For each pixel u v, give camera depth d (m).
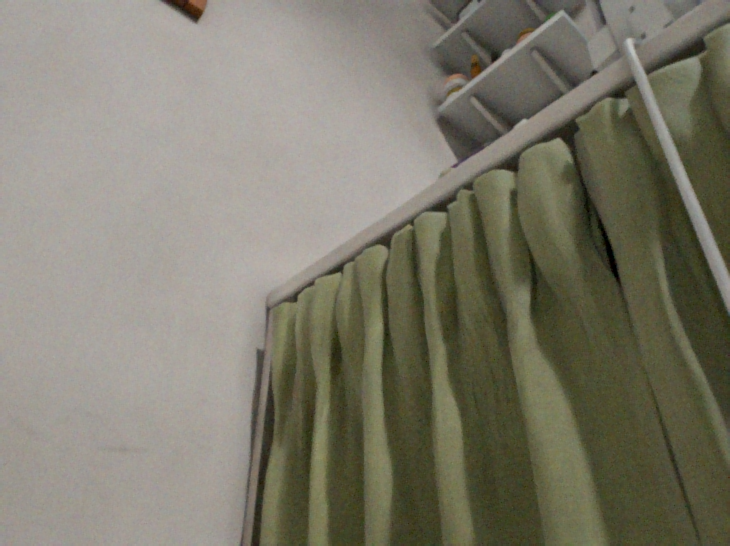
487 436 0.427
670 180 0.365
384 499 0.459
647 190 0.366
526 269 0.426
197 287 0.720
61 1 0.754
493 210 0.466
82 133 0.696
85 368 0.587
